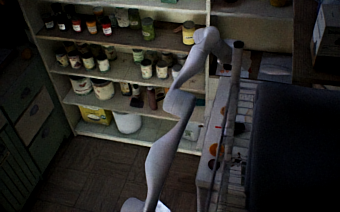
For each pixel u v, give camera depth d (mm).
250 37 2204
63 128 2853
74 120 2919
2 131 2145
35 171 2550
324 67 1029
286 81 2020
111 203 2522
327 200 594
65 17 2208
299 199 601
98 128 2912
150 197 1163
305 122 710
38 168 2602
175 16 2235
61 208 2517
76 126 2943
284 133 701
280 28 2105
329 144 677
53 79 2524
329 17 961
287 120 717
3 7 2312
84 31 2235
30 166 2480
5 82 2167
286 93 753
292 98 740
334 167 640
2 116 2121
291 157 661
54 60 2502
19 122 2288
